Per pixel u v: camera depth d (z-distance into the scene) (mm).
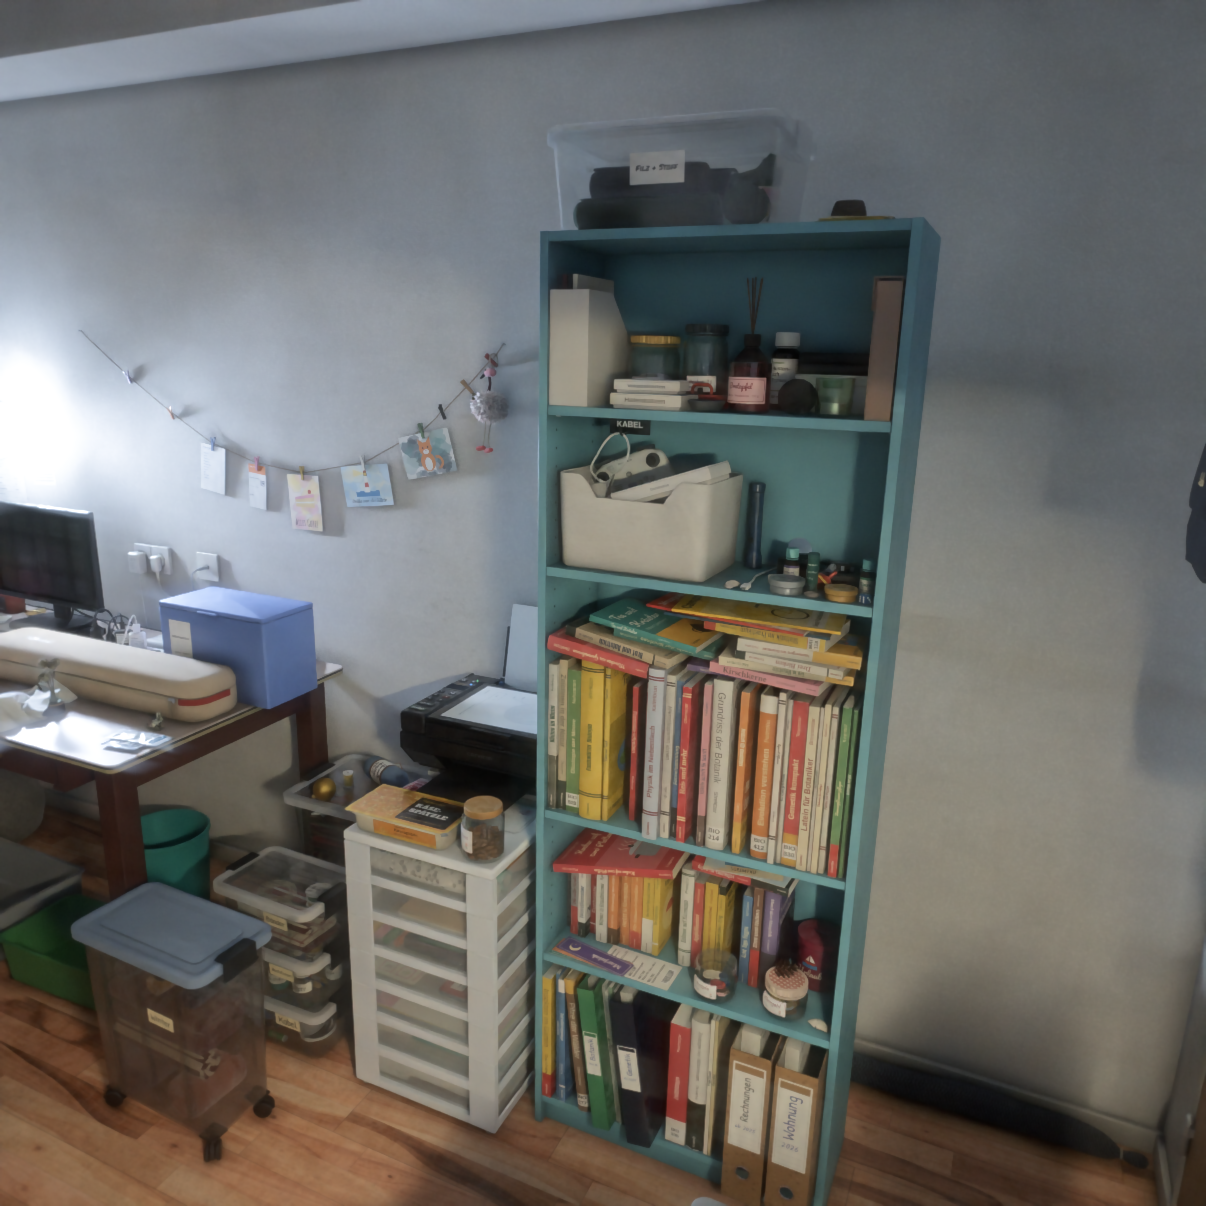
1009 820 1920
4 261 2790
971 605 1857
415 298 2231
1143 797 1804
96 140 2536
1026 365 1723
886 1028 2140
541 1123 1982
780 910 1738
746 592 1531
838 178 1786
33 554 2763
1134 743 1789
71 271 2684
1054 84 1610
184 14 1997
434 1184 1831
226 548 2671
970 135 1679
